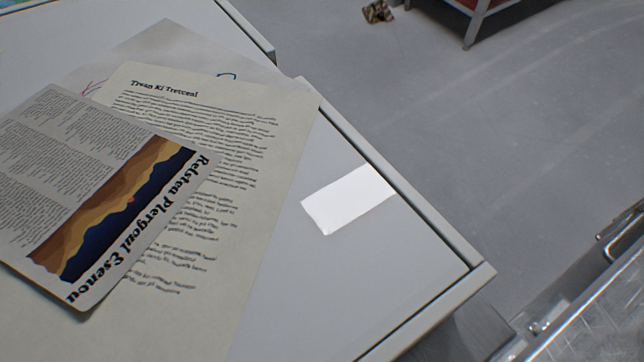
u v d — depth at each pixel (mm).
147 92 353
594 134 1548
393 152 1486
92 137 319
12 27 417
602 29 1996
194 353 220
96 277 245
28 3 443
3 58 384
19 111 337
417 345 307
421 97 1675
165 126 327
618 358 302
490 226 1292
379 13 2063
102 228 267
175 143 315
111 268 250
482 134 1545
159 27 417
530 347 324
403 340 224
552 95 1687
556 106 1645
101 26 419
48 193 284
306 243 263
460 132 1551
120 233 265
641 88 1718
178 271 250
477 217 1313
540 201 1353
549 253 1234
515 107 1640
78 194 284
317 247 262
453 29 1989
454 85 1724
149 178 294
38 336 225
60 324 229
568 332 314
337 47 1891
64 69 374
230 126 328
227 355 220
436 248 262
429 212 276
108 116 333
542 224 1297
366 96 1677
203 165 302
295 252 259
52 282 240
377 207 281
